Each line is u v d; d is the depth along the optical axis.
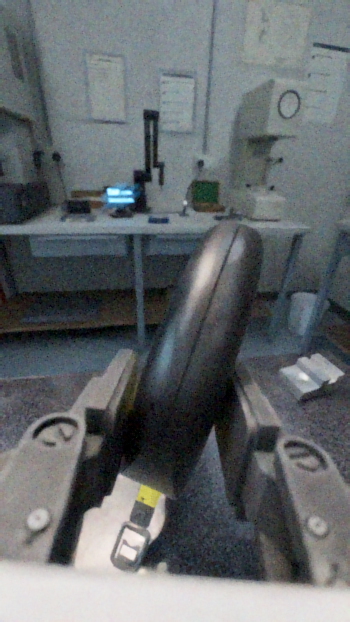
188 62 1.509
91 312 1.724
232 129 1.729
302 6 1.460
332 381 0.296
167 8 1.374
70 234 1.257
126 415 0.084
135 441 0.078
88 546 0.172
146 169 1.573
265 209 1.528
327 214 2.170
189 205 1.935
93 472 0.058
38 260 1.942
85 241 1.286
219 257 0.083
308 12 1.478
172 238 1.336
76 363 1.628
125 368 0.084
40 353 1.694
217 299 0.075
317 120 1.786
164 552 0.171
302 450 0.059
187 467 0.078
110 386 0.071
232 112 1.678
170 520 0.187
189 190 1.880
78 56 1.411
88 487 0.058
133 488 0.205
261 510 0.060
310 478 0.051
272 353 1.806
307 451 0.059
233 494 0.070
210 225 1.370
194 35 1.451
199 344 0.072
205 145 1.730
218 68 1.548
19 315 1.721
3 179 1.363
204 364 0.071
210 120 1.680
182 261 2.156
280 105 1.283
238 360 0.348
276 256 2.290
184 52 1.482
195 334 0.072
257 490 0.060
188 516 0.190
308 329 1.741
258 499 0.060
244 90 1.628
